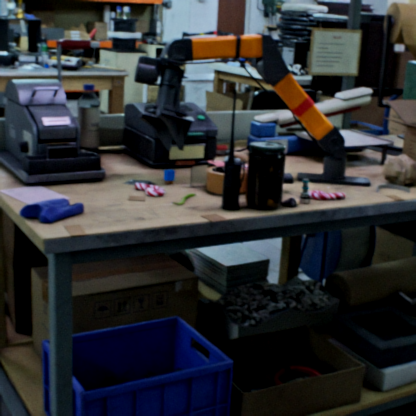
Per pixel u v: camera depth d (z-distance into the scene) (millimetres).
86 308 2023
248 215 1634
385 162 2010
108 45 9759
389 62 5895
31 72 4786
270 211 1675
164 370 2065
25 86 1932
